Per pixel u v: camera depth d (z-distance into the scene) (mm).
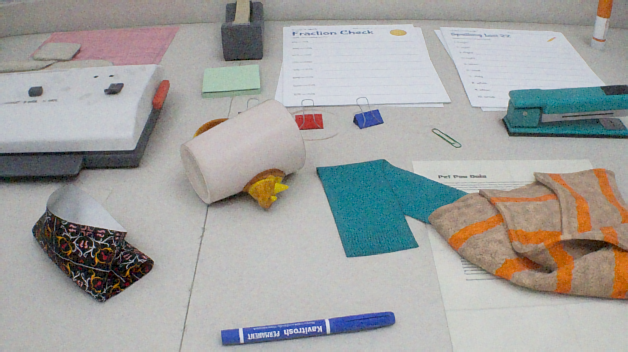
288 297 507
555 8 1015
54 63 910
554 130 709
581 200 548
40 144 644
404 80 832
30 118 650
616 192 598
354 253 548
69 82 704
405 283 518
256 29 871
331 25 1013
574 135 709
